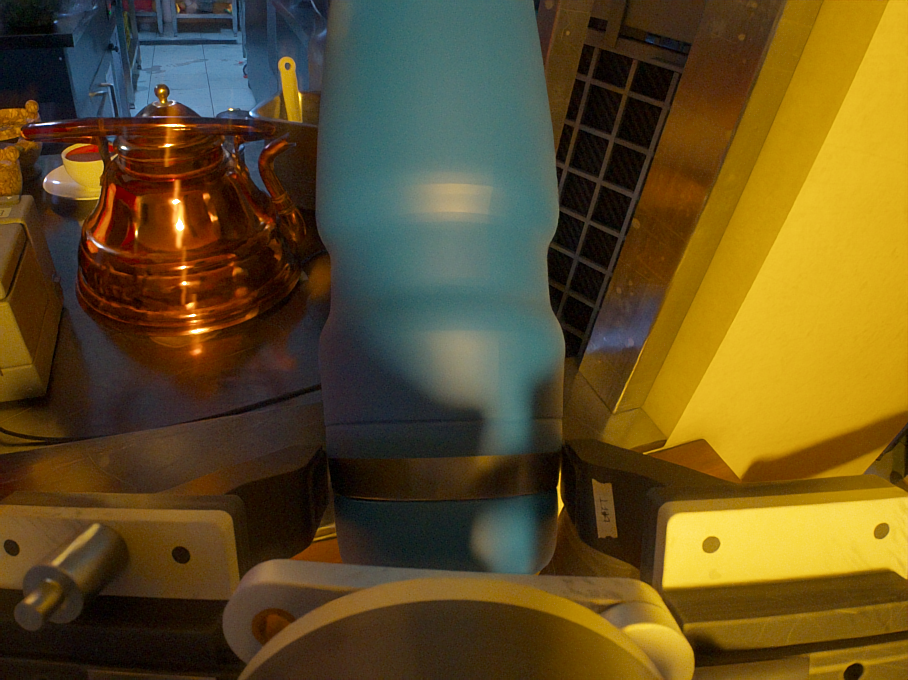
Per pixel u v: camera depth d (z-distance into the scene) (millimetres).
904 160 367
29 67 1461
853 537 83
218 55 4512
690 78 370
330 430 150
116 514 84
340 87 155
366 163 144
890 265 453
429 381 133
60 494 91
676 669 61
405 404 133
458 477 131
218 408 548
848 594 79
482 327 135
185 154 579
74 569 71
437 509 131
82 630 76
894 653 75
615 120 726
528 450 138
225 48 4715
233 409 545
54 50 1462
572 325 925
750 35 322
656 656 61
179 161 580
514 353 138
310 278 740
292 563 68
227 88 3842
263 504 129
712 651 77
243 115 1545
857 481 89
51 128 493
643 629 60
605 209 802
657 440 488
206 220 604
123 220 586
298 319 671
